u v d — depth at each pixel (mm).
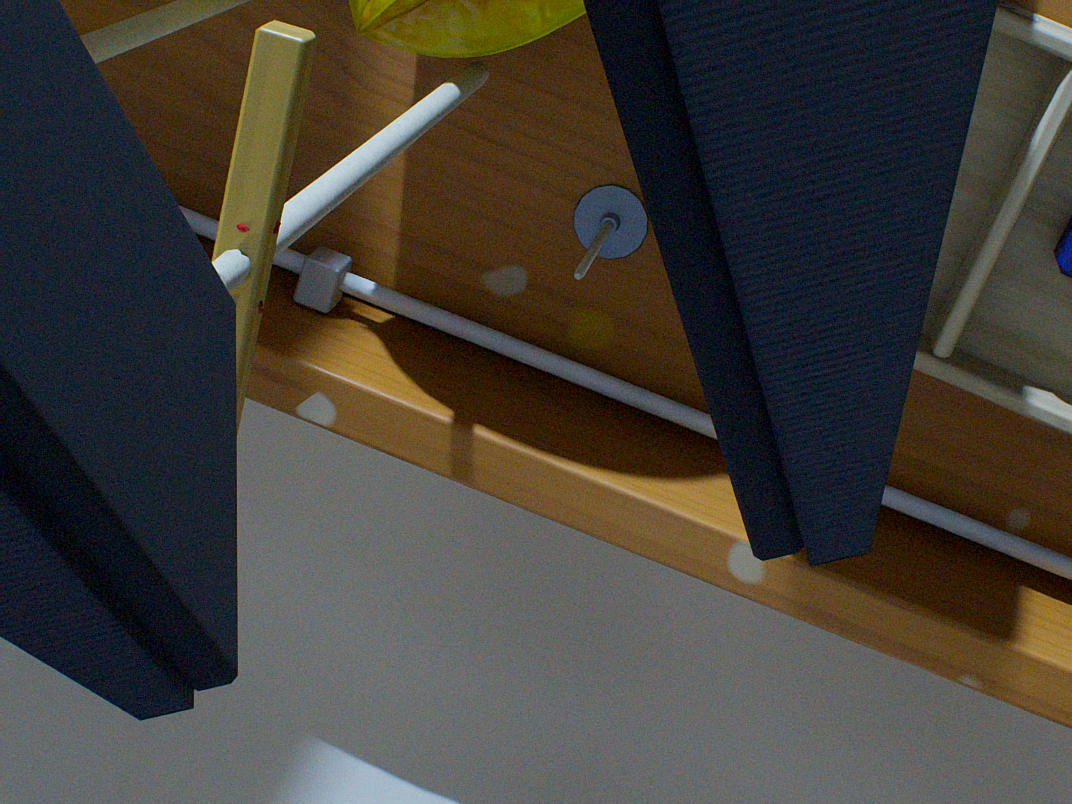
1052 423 457
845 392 64
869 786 570
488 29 436
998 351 471
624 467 465
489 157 486
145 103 500
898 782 579
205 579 75
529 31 432
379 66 485
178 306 80
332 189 328
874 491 69
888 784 576
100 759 474
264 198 284
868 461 68
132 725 490
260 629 539
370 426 461
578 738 549
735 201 56
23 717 480
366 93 487
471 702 556
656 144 56
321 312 489
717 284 61
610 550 683
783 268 59
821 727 602
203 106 497
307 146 495
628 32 52
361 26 448
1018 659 447
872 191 56
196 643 74
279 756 498
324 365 461
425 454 461
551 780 525
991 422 482
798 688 625
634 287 490
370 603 594
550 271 493
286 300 491
